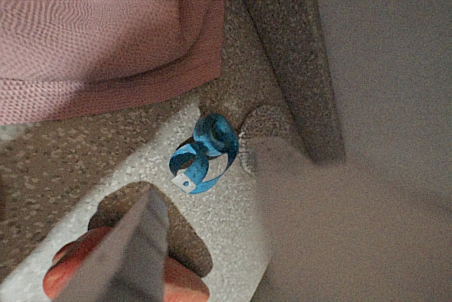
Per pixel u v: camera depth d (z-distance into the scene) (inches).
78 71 2.74
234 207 7.36
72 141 3.55
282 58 6.59
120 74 3.16
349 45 5.44
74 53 2.59
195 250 6.33
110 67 2.91
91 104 3.60
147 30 2.82
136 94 4.10
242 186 7.46
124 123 4.11
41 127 3.23
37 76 2.61
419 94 5.32
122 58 2.91
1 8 2.33
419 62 4.72
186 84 4.79
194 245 6.25
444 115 5.35
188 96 5.06
